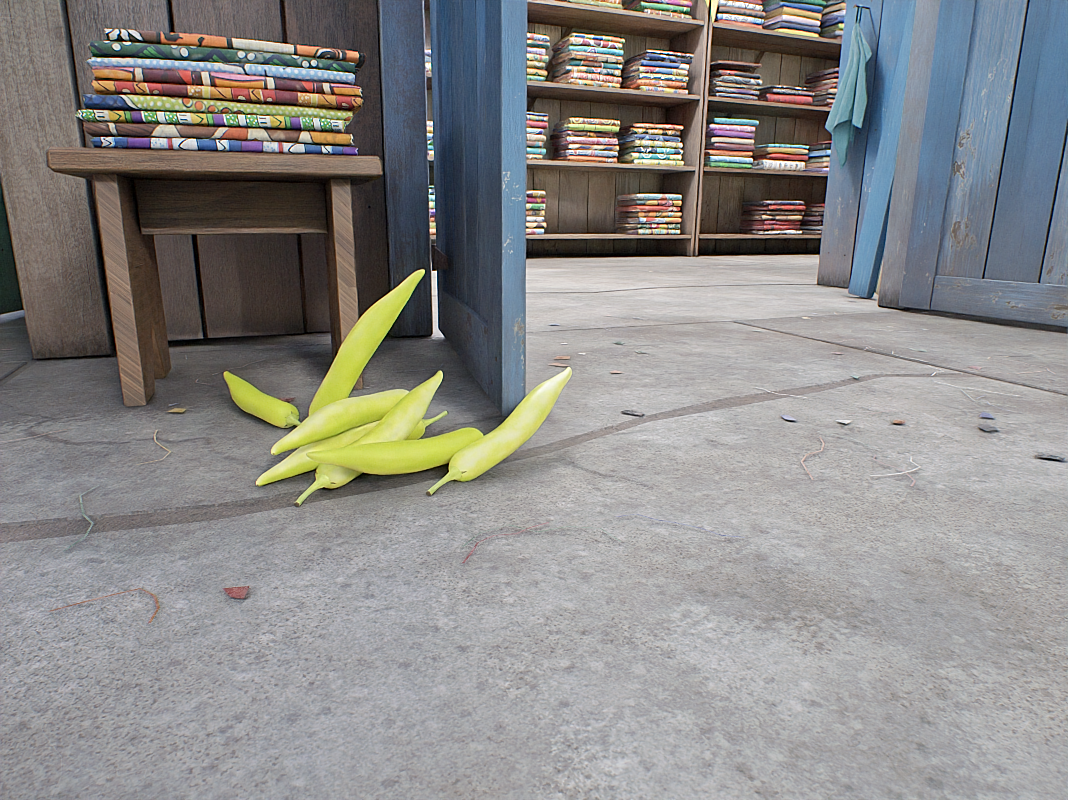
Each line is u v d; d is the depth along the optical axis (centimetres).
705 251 423.8
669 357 100.2
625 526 44.9
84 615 34.3
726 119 370.9
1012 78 127.5
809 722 27.3
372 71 103.1
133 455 57.4
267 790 23.9
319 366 92.6
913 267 149.2
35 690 28.7
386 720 27.3
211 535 43.2
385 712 27.8
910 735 26.6
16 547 41.3
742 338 117.0
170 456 57.2
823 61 422.5
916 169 149.3
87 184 92.5
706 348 107.5
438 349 105.2
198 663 30.7
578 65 334.9
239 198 78.2
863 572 39.1
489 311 67.9
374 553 41.0
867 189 195.8
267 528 44.2
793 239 446.9
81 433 63.2
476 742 26.2
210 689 29.0
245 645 32.0
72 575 38.1
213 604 35.4
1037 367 94.7
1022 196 128.4
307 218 81.2
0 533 43.4
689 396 78.0
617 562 40.2
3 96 86.5
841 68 200.2
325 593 36.6
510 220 60.0
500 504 48.3
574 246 390.7
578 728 27.0
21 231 90.7
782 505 48.3
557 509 47.5
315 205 81.1
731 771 24.8
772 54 408.1
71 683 29.2
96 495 49.1
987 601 36.1
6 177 88.6
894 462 57.1
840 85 197.1
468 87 77.0
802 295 186.8
